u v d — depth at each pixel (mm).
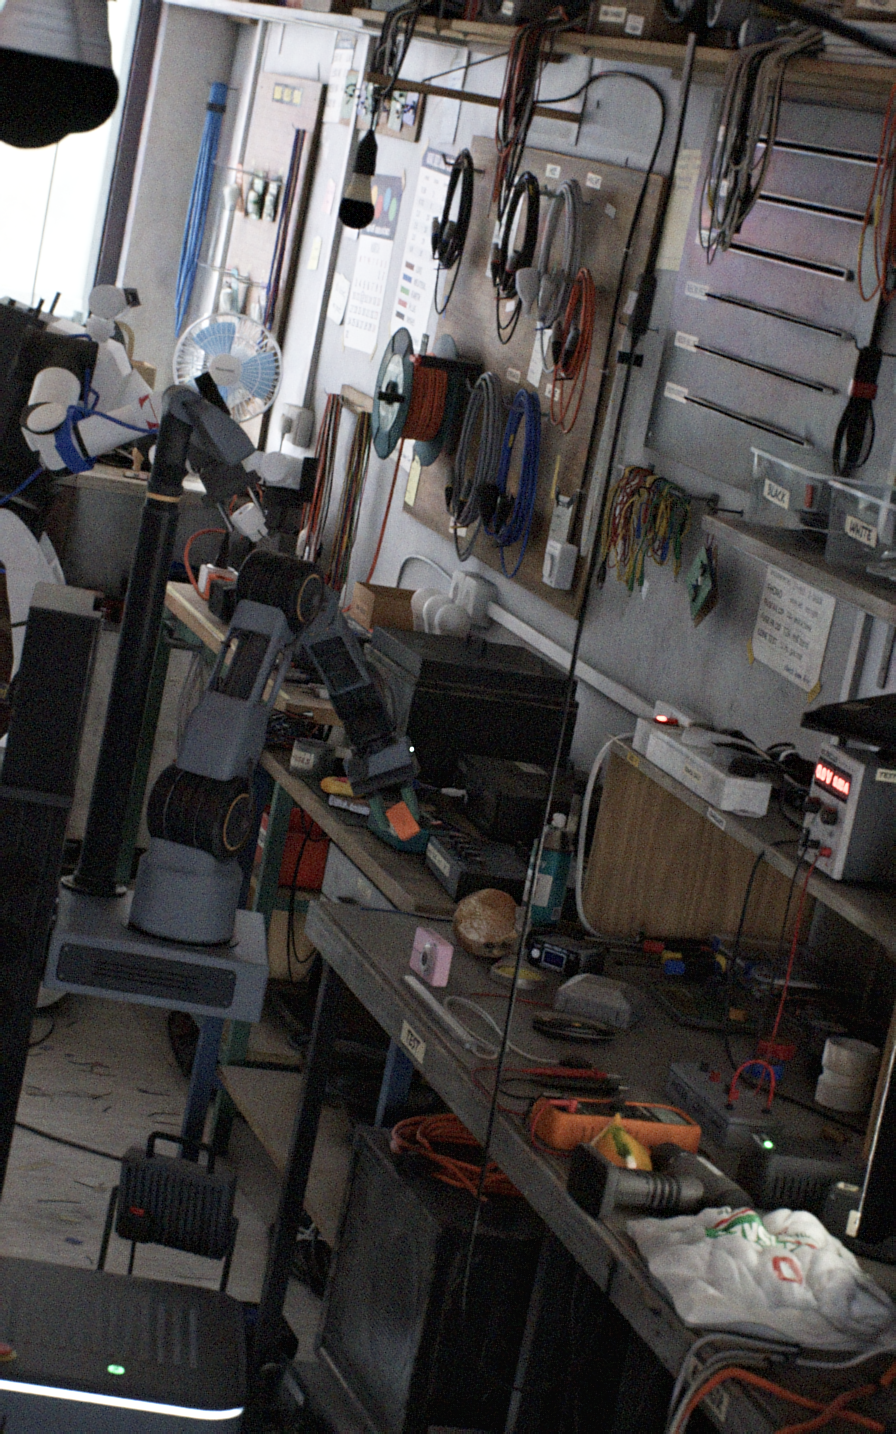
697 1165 4061
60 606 4715
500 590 7173
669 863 5364
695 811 5357
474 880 5395
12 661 8547
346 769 5191
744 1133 4352
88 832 5001
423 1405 4785
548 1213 4095
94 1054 7220
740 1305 3733
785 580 5753
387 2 7561
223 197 10073
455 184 7654
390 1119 5418
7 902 4734
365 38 8793
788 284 5881
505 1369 4803
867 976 5252
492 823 5899
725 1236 3796
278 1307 5324
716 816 4846
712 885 5389
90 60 2840
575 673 6615
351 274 8621
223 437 4837
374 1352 4947
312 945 7259
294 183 9121
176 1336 4977
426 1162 4888
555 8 6404
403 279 8167
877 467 5469
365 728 5176
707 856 5377
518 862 5546
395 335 7587
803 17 1969
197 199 10080
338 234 8774
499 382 7182
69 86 2112
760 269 6010
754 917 5417
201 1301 5138
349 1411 5027
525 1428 4220
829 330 5643
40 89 2102
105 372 7398
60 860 4724
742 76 5258
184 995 4787
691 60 3661
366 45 8703
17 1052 4765
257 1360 5333
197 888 4801
